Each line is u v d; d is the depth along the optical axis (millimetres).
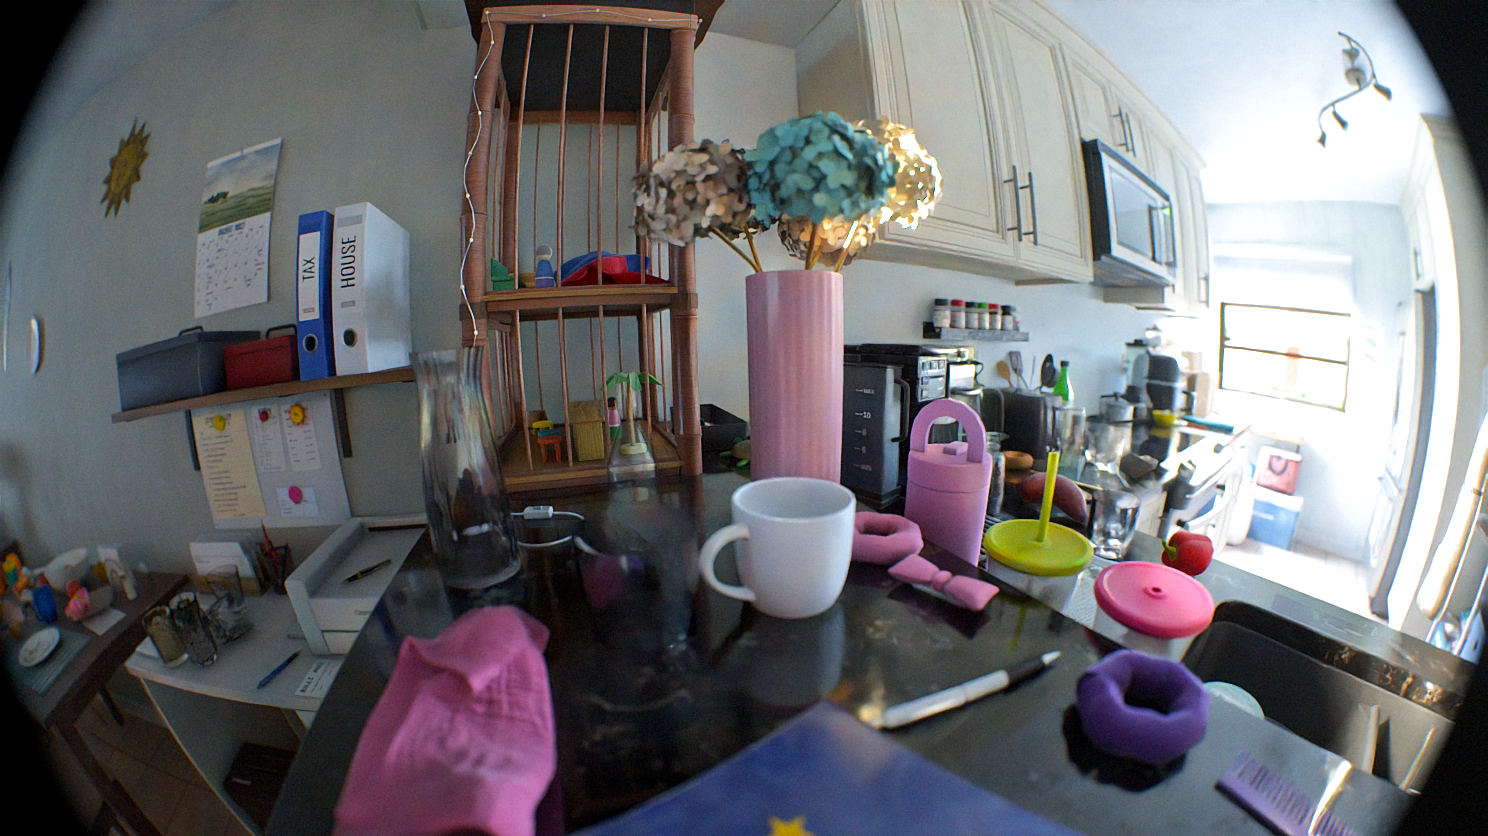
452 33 731
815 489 372
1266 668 306
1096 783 132
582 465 624
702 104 991
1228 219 1984
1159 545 600
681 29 540
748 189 367
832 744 176
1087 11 864
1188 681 147
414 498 910
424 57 722
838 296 432
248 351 552
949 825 122
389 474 880
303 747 135
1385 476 813
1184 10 608
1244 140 1133
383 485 877
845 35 824
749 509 365
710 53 968
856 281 1221
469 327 527
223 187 560
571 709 220
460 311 522
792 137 290
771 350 431
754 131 1050
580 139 912
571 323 985
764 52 1014
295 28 528
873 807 138
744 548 316
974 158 915
